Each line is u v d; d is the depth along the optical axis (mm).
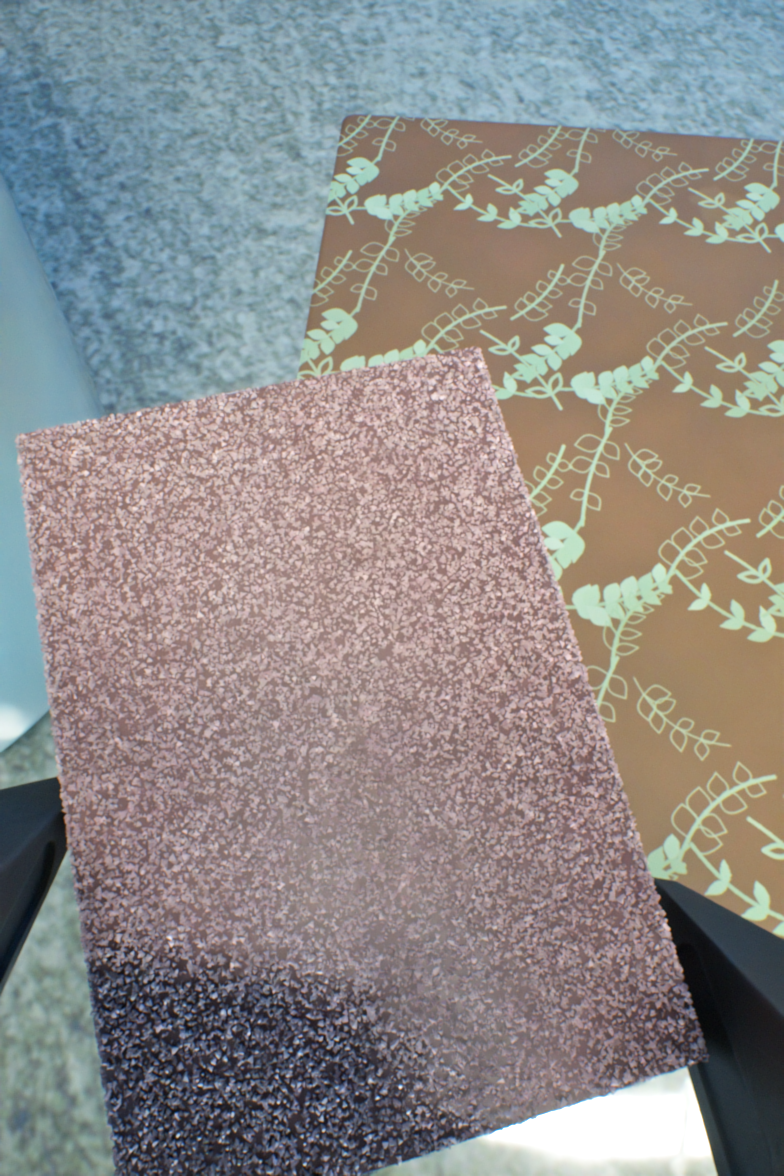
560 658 101
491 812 95
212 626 99
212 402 109
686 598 295
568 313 351
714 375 337
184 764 94
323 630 100
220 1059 85
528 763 97
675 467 318
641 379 336
